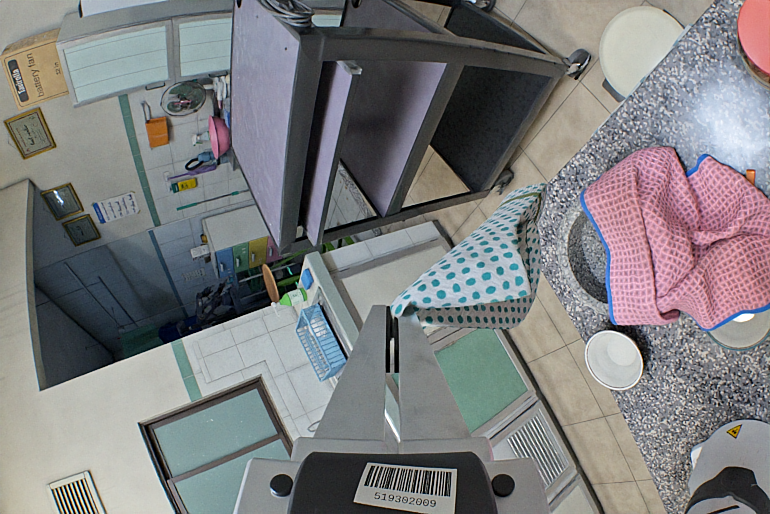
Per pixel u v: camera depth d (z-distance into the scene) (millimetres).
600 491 1525
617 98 722
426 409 121
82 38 1084
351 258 1714
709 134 291
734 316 293
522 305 246
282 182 849
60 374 2644
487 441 104
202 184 3049
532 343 1715
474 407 1554
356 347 151
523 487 77
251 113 917
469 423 1511
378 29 630
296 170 813
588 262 444
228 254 3495
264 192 1019
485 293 169
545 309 1585
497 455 1479
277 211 958
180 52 1510
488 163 1363
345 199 2918
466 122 1377
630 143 385
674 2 671
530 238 239
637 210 316
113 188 2433
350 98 662
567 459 1569
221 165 2982
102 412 1451
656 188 314
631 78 650
